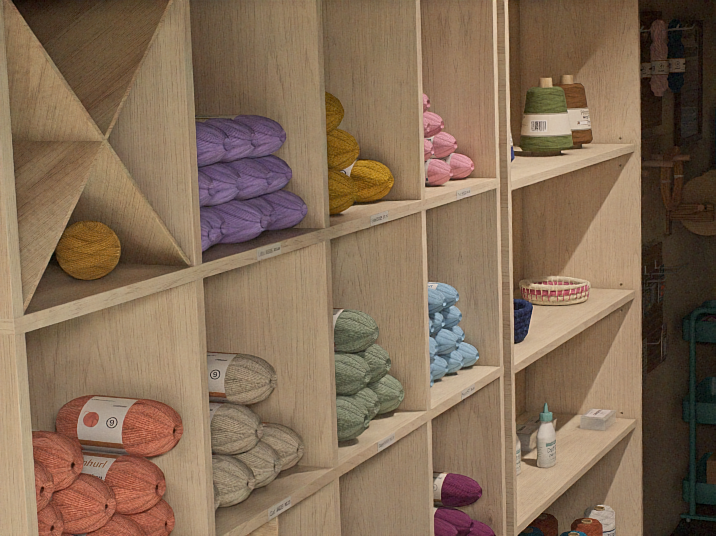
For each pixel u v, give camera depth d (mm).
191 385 1870
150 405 1843
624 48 3617
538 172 3016
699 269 5603
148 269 1824
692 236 5484
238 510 2024
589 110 3677
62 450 1694
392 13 2434
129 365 1905
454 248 2828
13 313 1532
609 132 3664
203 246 1883
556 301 3516
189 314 1855
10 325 1534
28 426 1560
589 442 3550
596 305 3509
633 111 3631
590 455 3443
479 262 2811
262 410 2241
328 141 2296
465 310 2837
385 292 2514
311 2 2107
